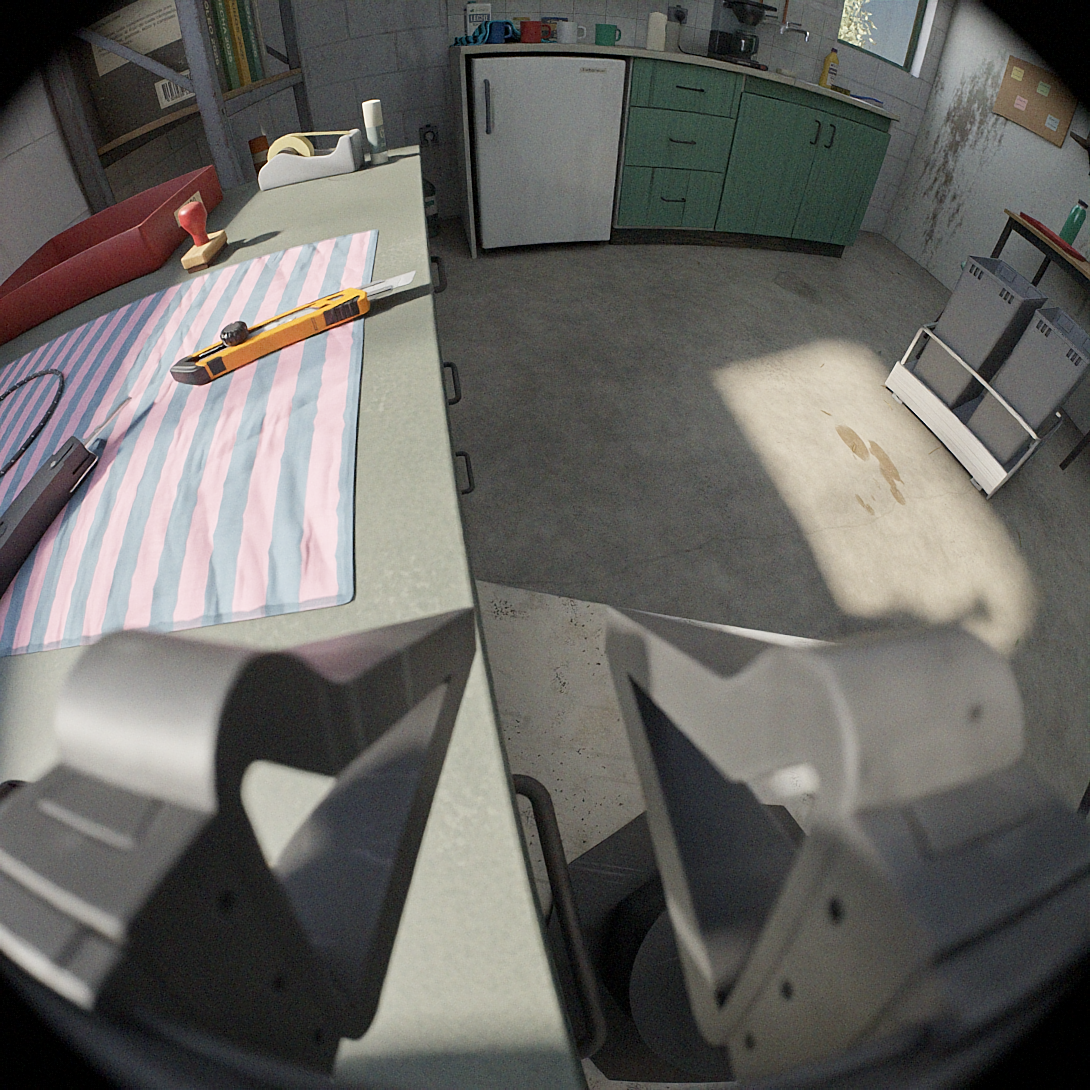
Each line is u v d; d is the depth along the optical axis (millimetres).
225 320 314
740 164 1625
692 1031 158
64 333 345
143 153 724
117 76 432
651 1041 156
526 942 126
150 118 546
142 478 226
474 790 154
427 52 1426
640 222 1835
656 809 66
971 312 1039
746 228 1907
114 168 630
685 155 1581
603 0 1305
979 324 1030
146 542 203
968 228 1836
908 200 2180
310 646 61
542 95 1304
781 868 53
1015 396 1006
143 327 324
